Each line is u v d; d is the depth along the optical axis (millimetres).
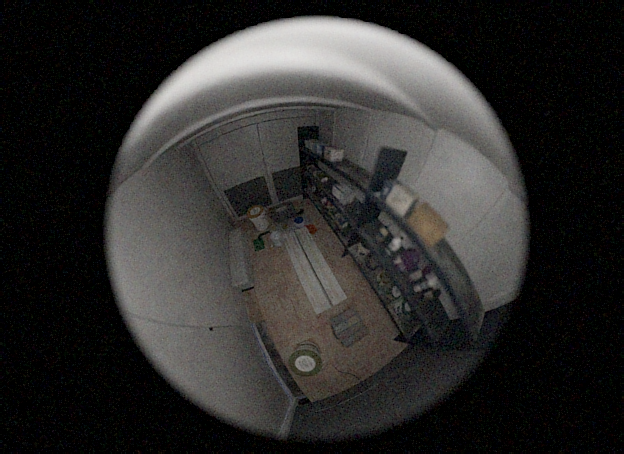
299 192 2319
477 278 266
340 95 386
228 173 1352
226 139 983
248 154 1320
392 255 904
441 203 517
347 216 1134
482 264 239
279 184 1971
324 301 1200
